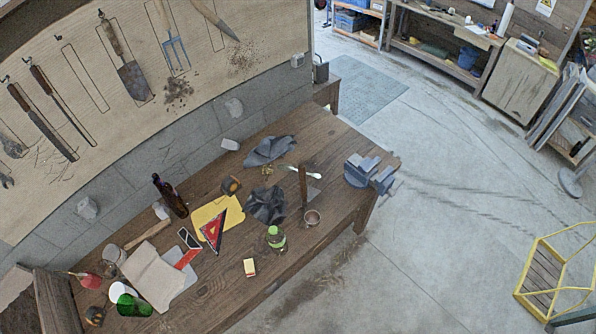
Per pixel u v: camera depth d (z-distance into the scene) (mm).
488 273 1580
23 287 649
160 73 754
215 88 963
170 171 1077
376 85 2995
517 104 2369
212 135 1136
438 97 2844
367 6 3243
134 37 610
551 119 1973
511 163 2192
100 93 632
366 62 3346
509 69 2222
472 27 2401
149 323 767
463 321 1402
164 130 931
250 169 1184
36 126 509
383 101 2799
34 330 587
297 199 1077
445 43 3135
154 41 667
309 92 1438
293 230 994
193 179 1165
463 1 2502
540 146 2181
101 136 716
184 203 1073
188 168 1149
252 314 1555
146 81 698
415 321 1455
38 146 543
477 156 2267
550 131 1995
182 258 923
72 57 499
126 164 881
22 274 629
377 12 3167
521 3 1908
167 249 954
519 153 2269
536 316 1282
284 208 1051
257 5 836
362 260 1753
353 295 1607
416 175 2168
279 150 1212
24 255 651
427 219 1907
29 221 612
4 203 501
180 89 850
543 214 1805
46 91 462
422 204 1991
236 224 1016
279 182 1133
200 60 835
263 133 1322
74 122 611
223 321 797
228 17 794
